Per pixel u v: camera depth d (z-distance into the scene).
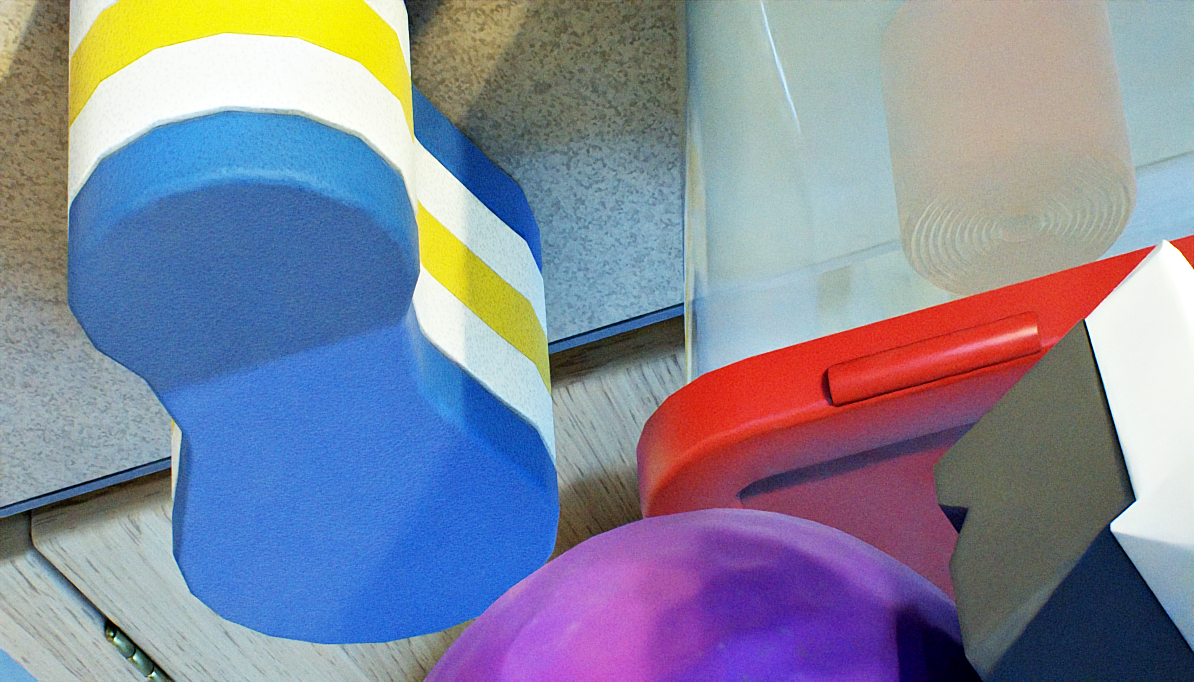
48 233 0.766
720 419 0.532
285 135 0.608
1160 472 0.110
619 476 0.965
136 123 0.612
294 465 0.708
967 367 0.518
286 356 0.663
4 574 0.975
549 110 0.744
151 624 1.020
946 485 0.123
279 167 0.604
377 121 0.629
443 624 0.795
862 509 0.567
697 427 0.535
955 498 0.122
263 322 0.650
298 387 0.676
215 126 0.605
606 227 0.795
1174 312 0.117
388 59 0.642
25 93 0.713
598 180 0.775
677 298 0.832
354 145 0.618
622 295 0.827
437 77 0.727
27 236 0.766
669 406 0.542
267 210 0.611
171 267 0.626
